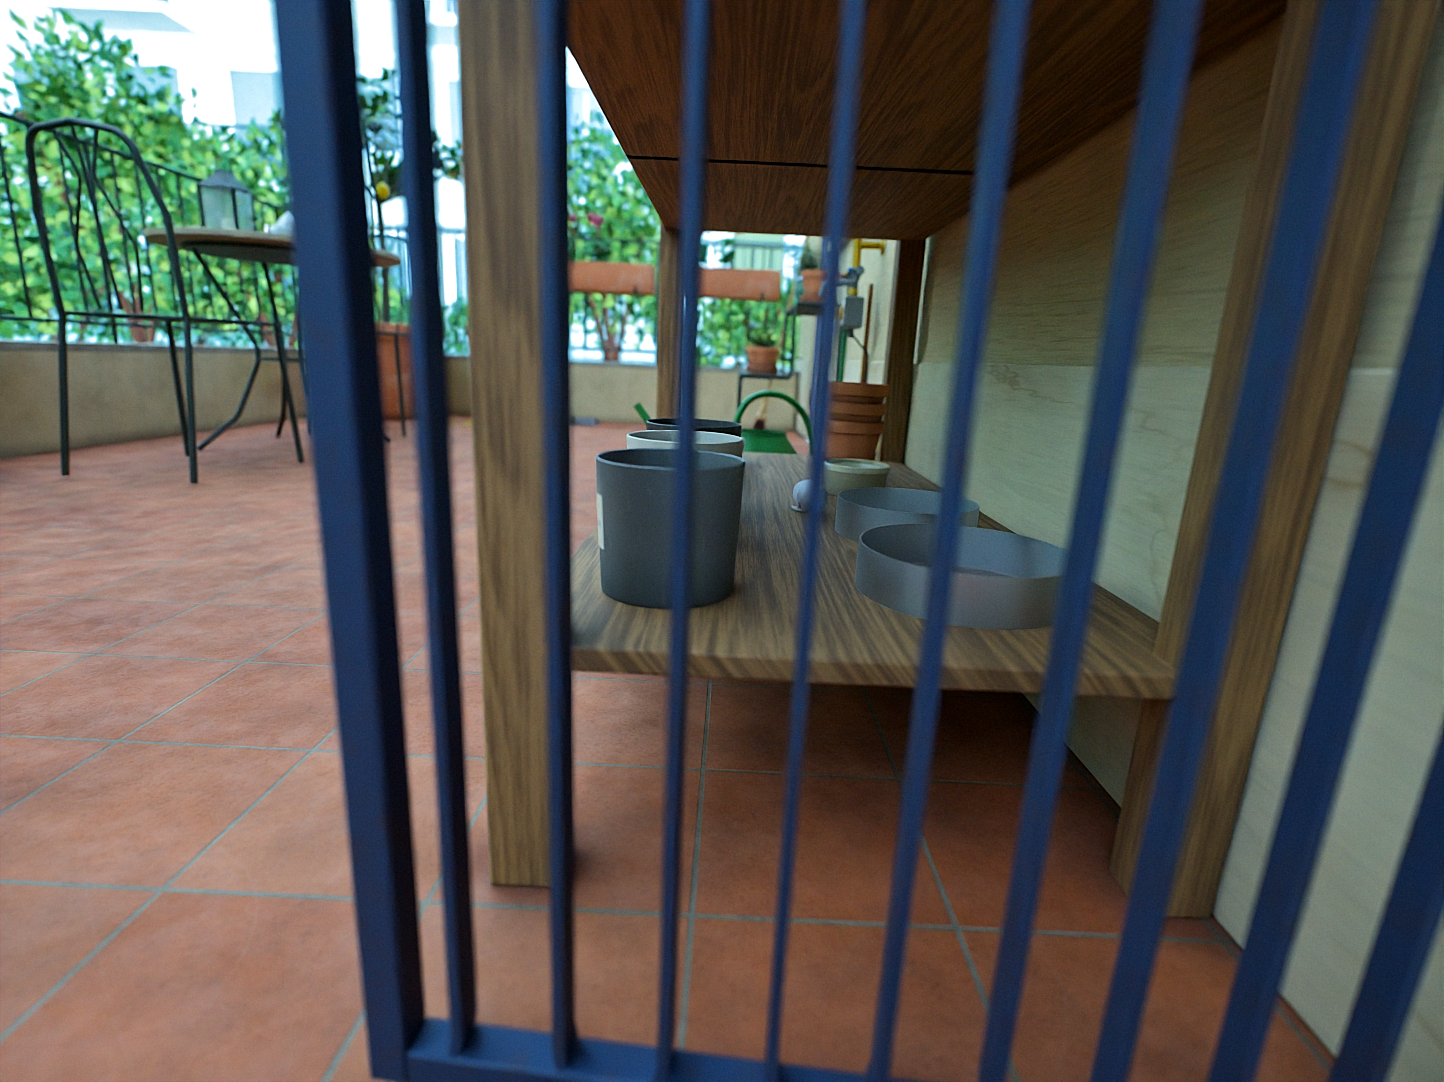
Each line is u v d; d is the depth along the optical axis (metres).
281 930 0.513
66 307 4.370
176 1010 0.449
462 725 0.356
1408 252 0.441
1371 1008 0.335
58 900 0.530
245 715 0.801
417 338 0.294
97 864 0.568
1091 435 0.289
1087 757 0.770
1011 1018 0.343
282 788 0.675
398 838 0.362
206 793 0.662
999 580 0.592
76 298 4.216
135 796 0.653
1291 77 0.450
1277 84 0.461
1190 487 0.529
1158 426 0.671
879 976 0.498
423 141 0.283
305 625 1.061
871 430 1.331
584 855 0.604
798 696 0.314
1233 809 0.539
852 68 0.255
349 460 0.307
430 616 0.323
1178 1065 0.444
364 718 0.337
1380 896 0.426
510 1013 0.457
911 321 1.569
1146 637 0.600
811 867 0.603
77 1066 0.412
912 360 1.589
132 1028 0.436
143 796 0.653
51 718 0.776
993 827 0.667
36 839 0.592
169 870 0.565
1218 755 0.528
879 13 0.555
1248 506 0.277
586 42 0.632
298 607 1.131
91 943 0.495
